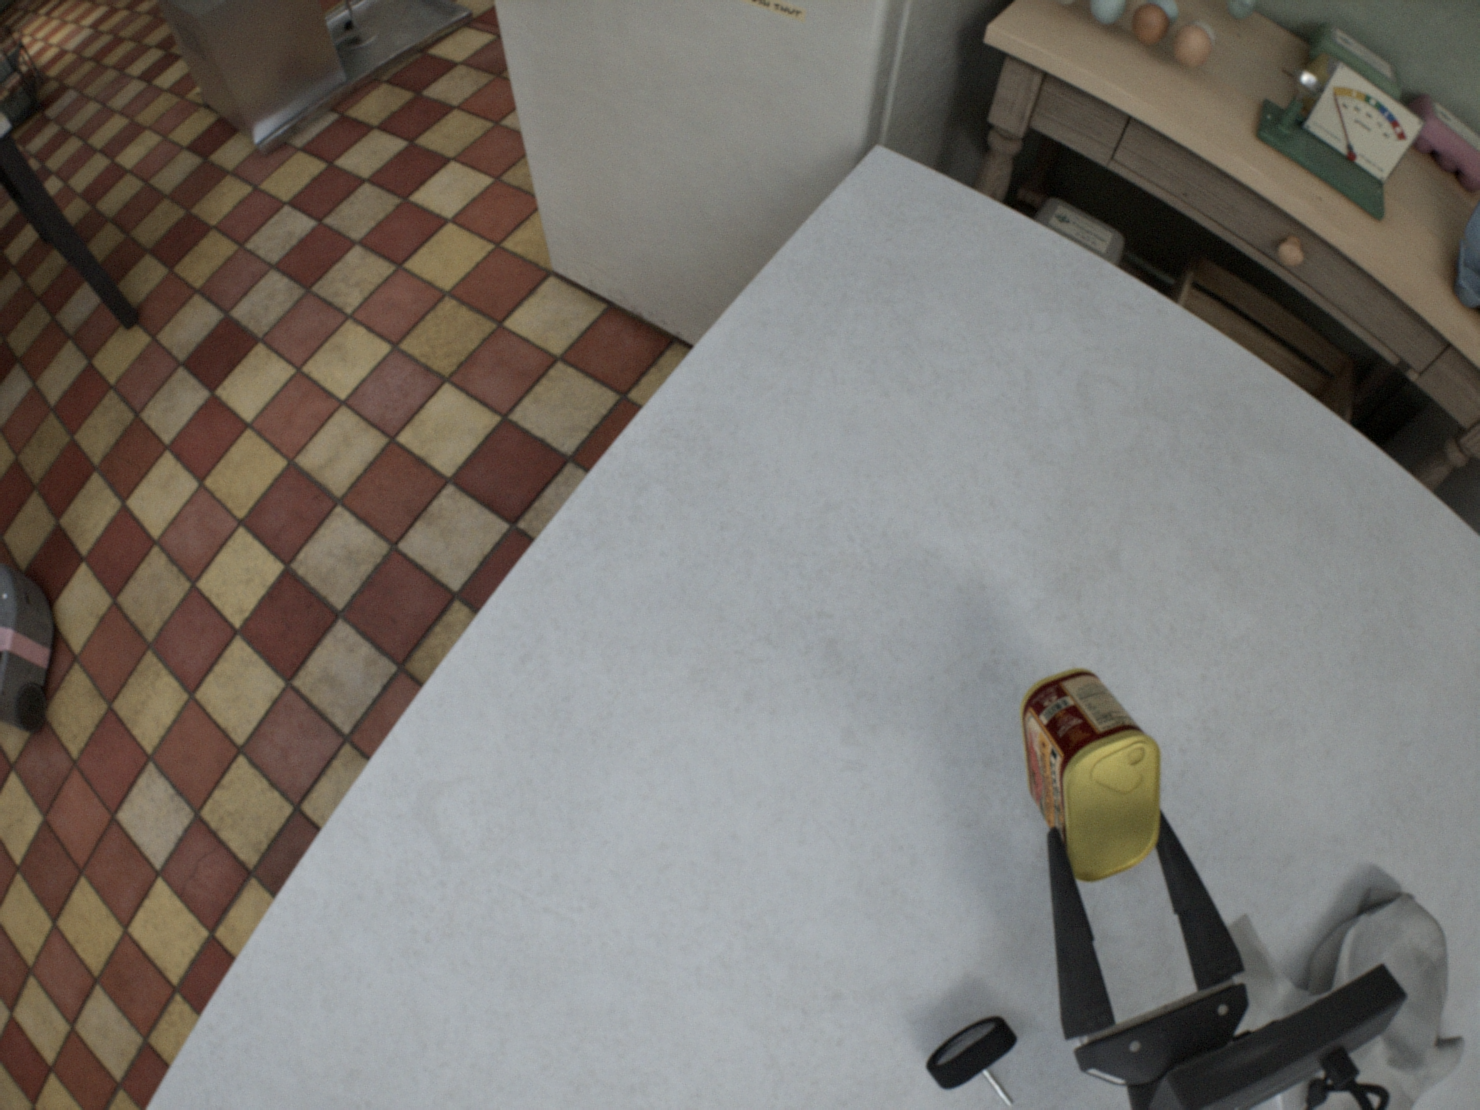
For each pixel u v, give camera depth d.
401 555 1.415
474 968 0.510
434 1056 0.482
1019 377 0.699
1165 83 0.808
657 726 0.581
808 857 0.549
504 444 1.499
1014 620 0.616
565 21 0.976
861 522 0.643
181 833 1.199
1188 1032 0.343
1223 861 0.542
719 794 0.564
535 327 1.601
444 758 0.567
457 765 0.566
